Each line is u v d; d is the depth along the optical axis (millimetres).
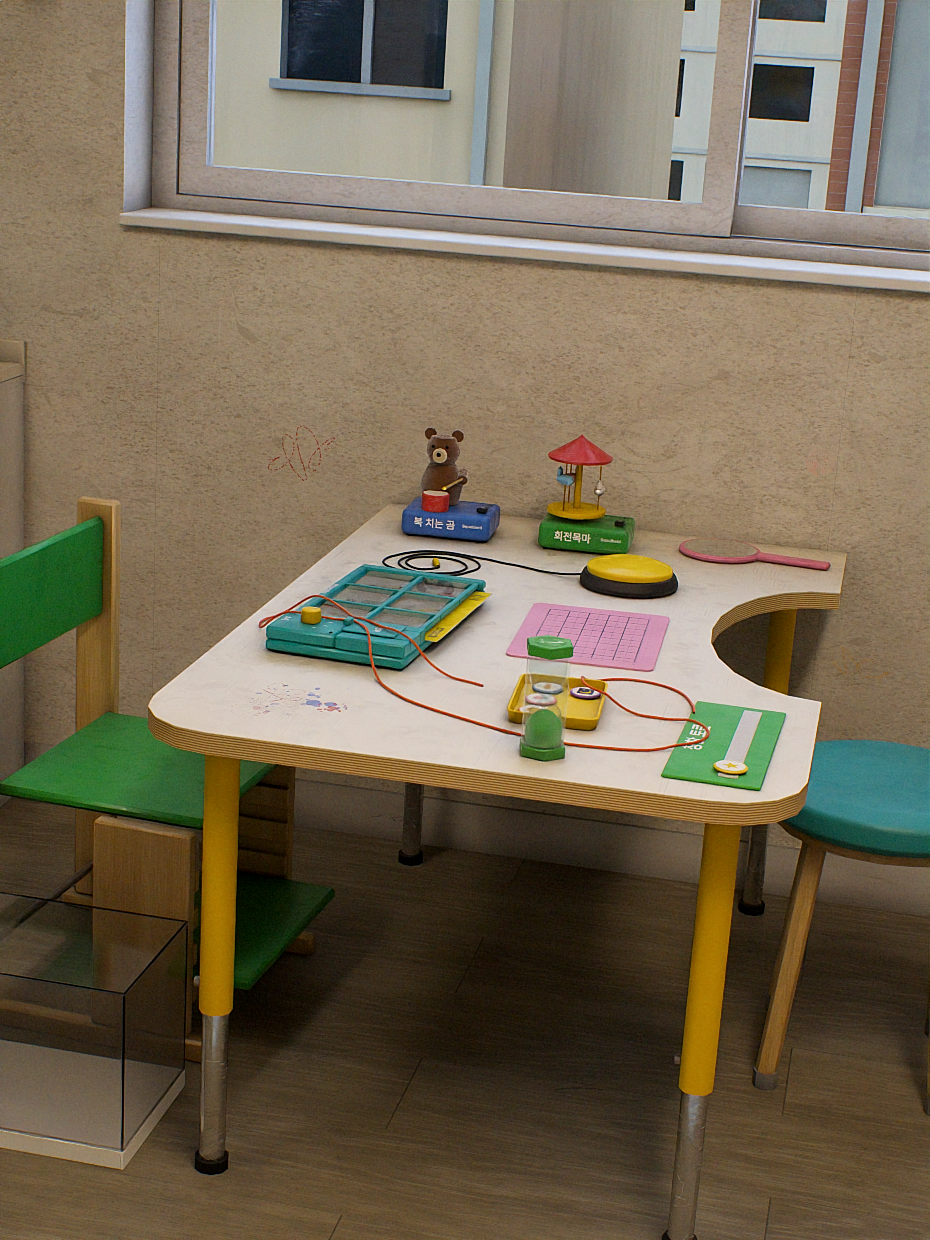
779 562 2879
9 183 3122
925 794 2471
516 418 3043
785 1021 2534
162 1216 2203
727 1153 2399
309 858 3173
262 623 2446
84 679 2826
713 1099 2521
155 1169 2292
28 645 2587
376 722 2122
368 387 3081
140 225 3072
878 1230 2261
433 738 2085
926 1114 2516
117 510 2751
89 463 3217
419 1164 2335
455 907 3028
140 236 3097
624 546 2855
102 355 3163
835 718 3057
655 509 3032
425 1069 2550
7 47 3064
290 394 3112
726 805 1961
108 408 3185
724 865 2053
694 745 2100
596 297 2967
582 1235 2216
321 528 3159
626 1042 2651
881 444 2932
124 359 3157
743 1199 2305
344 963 2825
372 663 2269
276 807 2790
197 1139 2359
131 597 3263
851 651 3024
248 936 2624
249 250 3065
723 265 2895
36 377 3198
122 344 3151
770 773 2044
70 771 2593
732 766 2029
